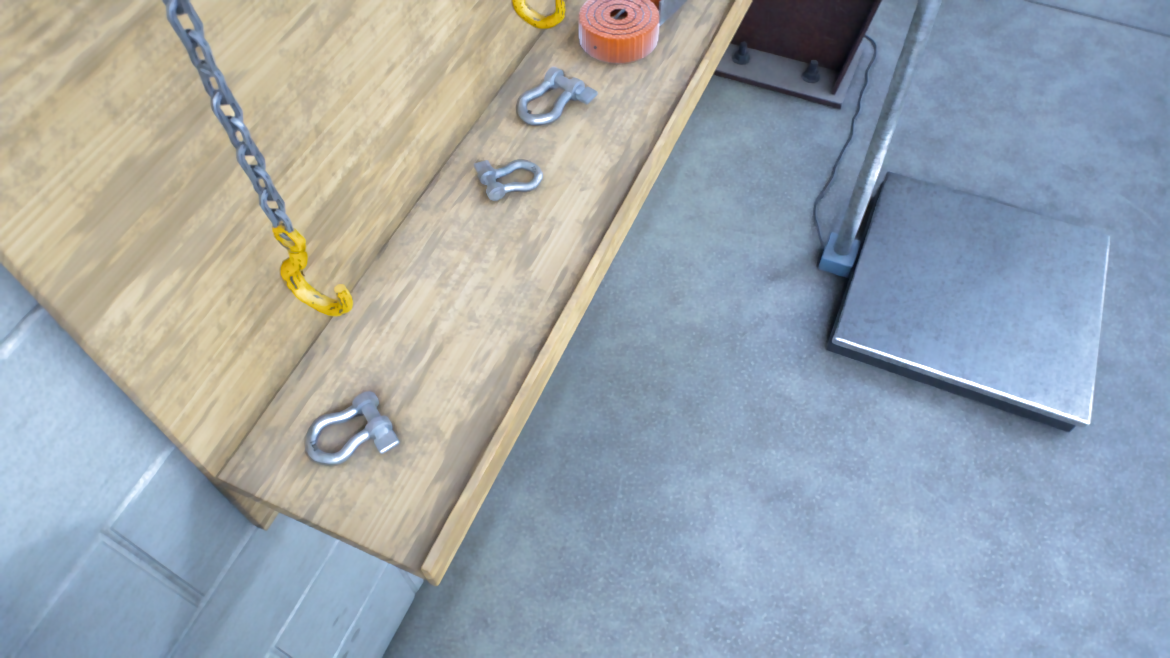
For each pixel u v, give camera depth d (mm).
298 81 680
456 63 915
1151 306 1755
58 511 614
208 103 595
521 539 1498
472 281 870
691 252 1859
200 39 489
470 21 913
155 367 633
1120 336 1714
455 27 887
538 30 1088
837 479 1550
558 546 1490
